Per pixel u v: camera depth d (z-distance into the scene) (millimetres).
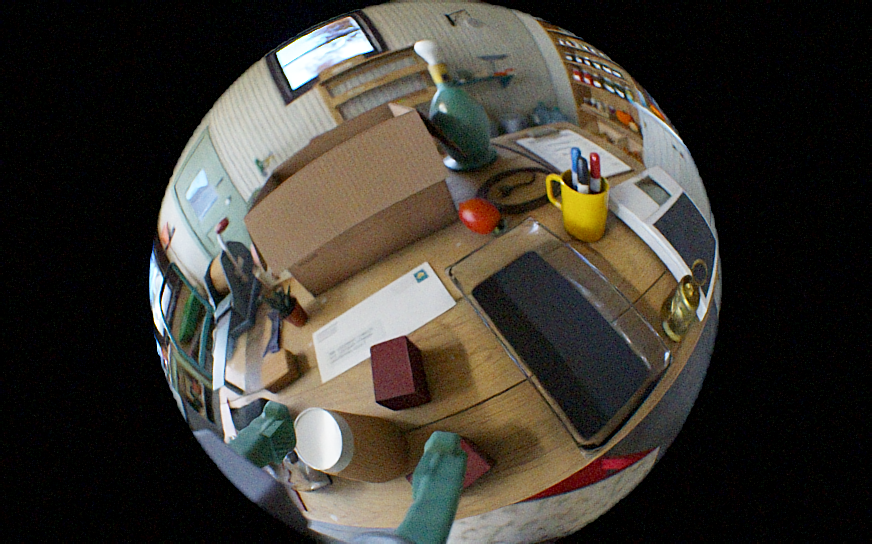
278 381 363
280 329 477
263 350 458
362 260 473
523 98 2158
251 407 294
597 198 290
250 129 1477
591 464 549
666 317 228
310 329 446
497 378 296
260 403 292
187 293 2089
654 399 186
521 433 245
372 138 320
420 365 323
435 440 113
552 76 1894
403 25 1192
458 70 1796
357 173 338
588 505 207
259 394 389
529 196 470
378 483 246
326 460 181
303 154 487
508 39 1477
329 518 202
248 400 388
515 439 242
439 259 443
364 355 373
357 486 246
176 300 1732
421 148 341
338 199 348
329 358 390
